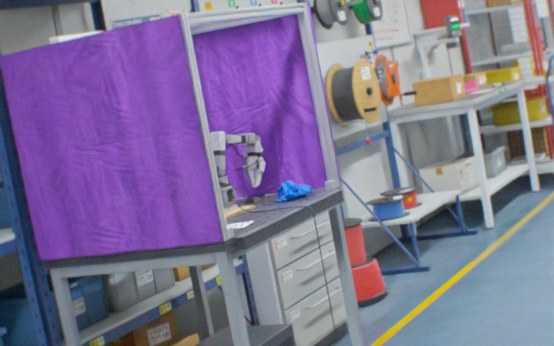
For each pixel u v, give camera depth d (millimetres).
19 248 3437
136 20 5104
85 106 3283
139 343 4182
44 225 3414
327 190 3876
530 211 7723
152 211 3239
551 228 6978
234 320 3222
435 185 7605
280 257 4751
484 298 5544
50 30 4547
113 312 4036
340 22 6573
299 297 4861
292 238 4850
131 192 3269
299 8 3826
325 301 5079
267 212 3600
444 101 7378
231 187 3718
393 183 7446
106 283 4019
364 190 7170
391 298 5936
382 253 7234
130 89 3209
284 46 3943
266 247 4688
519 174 8218
